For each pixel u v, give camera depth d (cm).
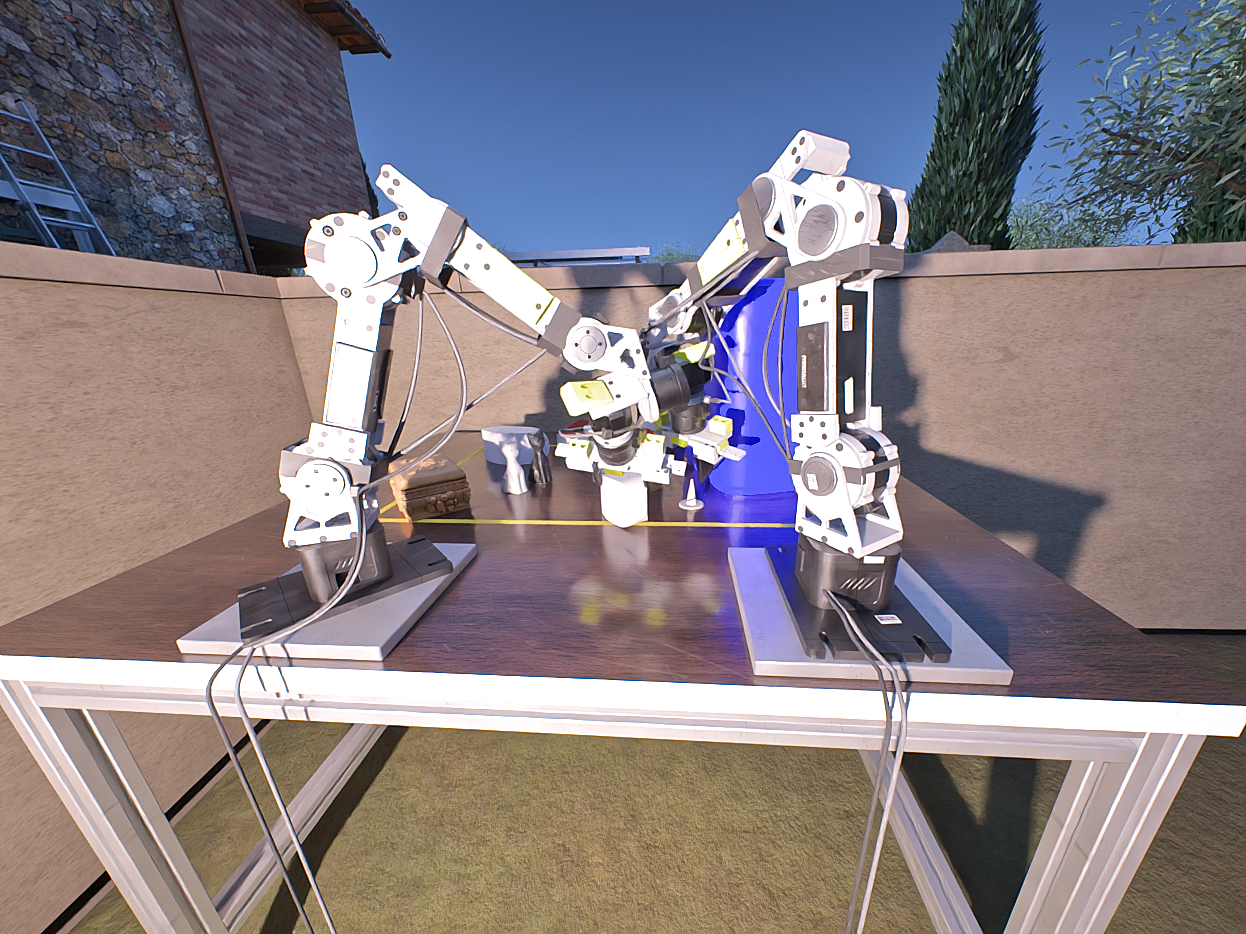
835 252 38.8
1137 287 127.4
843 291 40.9
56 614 52.7
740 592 50.4
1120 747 39.6
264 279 134.0
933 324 133.6
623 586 55.2
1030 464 145.8
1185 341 131.3
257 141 589.2
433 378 147.7
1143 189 337.3
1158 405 137.6
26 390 85.4
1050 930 48.8
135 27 455.7
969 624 46.6
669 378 55.1
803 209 40.1
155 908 61.5
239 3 565.3
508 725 44.7
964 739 40.8
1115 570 156.3
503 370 145.5
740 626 47.3
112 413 98.7
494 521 75.4
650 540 67.1
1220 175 320.3
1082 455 143.9
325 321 143.6
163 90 480.8
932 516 72.7
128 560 101.4
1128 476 145.3
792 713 40.0
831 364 41.4
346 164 754.2
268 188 605.3
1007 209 793.5
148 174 466.6
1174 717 36.8
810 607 45.8
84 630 49.6
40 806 86.9
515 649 44.8
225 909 71.6
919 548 62.5
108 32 432.7
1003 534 154.3
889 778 89.3
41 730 50.9
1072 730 39.3
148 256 465.4
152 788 105.8
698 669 41.5
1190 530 150.0
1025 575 55.2
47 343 88.4
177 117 494.1
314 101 685.9
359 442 46.4
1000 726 39.8
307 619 42.0
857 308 42.3
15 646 47.3
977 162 792.3
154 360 106.9
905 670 38.9
